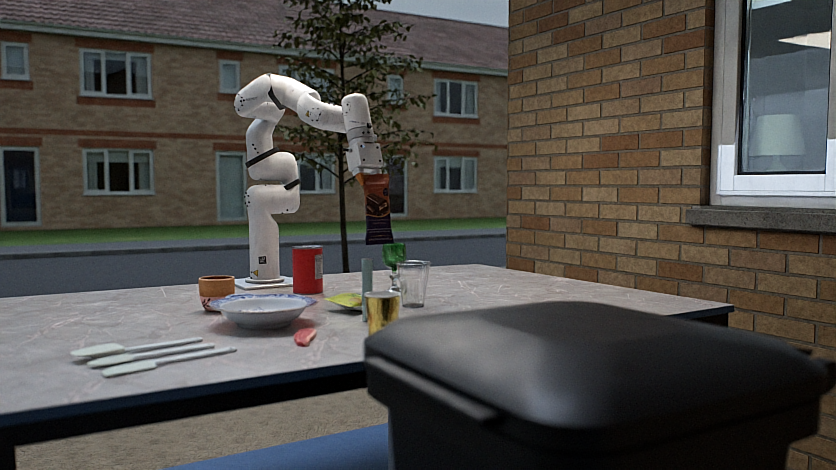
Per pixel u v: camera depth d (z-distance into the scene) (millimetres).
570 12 3263
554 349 792
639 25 2911
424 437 915
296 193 2277
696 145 2688
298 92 2088
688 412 704
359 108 1940
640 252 2953
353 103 1941
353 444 2429
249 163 2230
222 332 1537
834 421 2264
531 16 3508
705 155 2679
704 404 716
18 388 1109
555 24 3356
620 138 3025
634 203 2975
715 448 733
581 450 651
